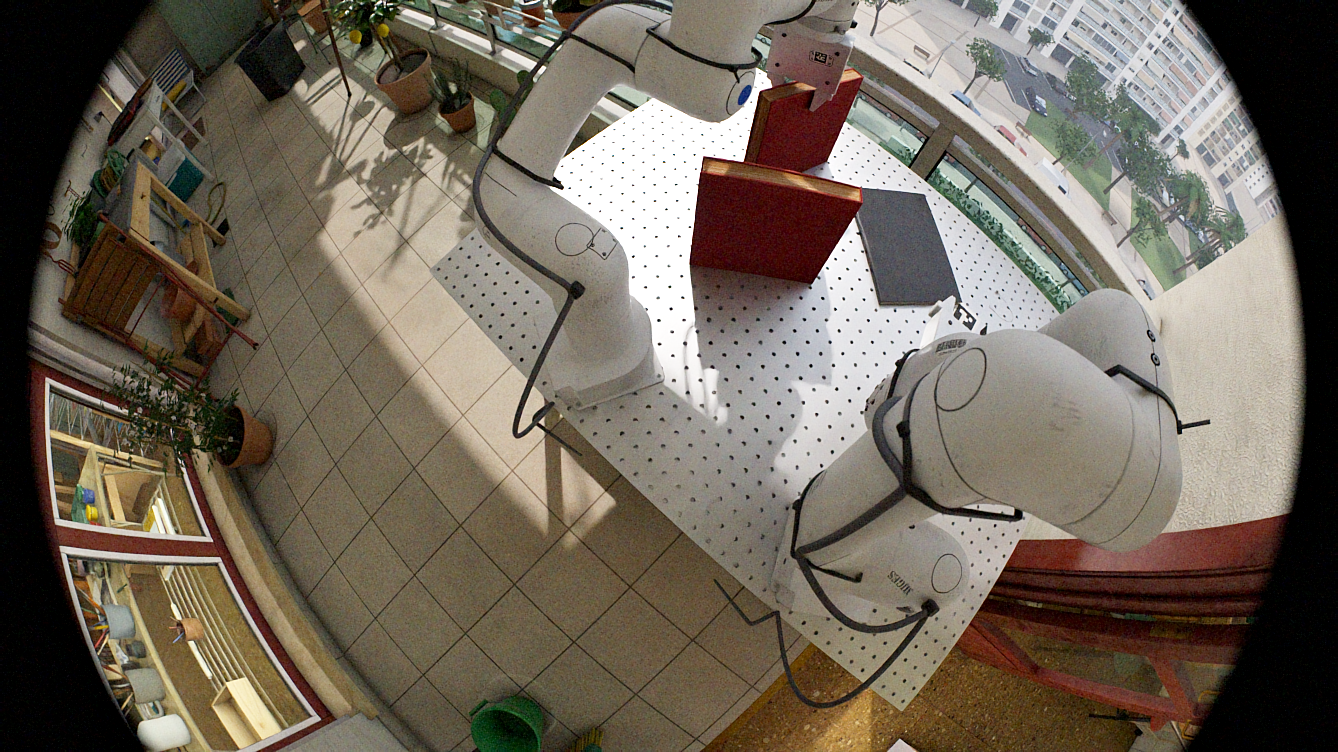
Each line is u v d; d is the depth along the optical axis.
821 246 0.567
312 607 1.159
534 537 1.278
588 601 1.228
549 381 0.617
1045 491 0.140
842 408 0.612
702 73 0.295
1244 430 0.234
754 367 0.627
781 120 0.557
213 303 1.247
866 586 0.296
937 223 0.713
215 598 1.108
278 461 1.305
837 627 0.525
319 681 0.977
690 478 0.583
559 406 0.607
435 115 1.782
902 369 0.367
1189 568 0.241
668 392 0.615
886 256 0.674
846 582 0.299
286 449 1.320
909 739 1.069
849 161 0.745
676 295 0.656
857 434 0.602
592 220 0.375
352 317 1.474
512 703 1.041
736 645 1.194
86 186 0.700
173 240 1.603
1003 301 0.672
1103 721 0.963
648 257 0.673
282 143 1.804
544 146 0.375
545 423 1.378
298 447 1.325
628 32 0.306
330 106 1.870
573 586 1.240
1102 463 0.125
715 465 0.588
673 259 0.673
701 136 0.750
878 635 0.520
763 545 0.559
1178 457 0.122
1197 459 0.320
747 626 1.212
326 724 0.880
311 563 1.207
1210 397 0.333
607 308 0.410
